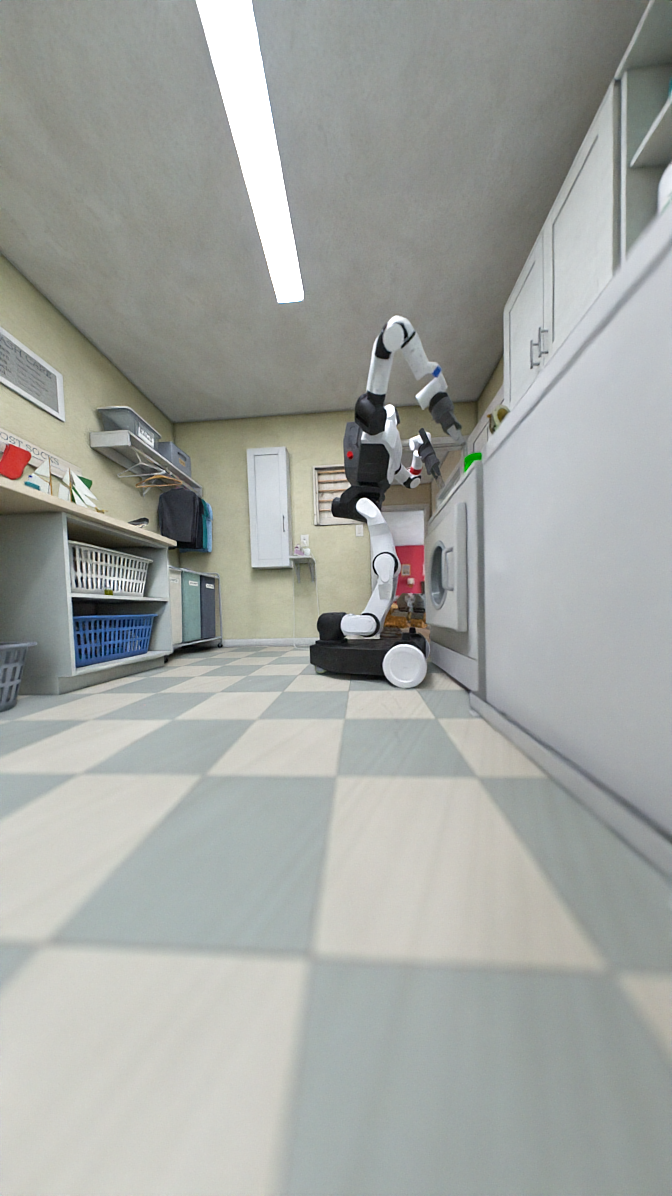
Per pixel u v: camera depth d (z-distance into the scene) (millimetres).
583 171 1036
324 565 2788
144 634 1854
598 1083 203
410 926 306
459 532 1064
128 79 1010
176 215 1358
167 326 1879
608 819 426
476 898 334
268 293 1702
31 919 325
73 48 952
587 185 1020
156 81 1015
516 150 1193
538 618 649
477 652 999
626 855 384
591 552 496
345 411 2721
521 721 730
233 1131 188
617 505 444
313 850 407
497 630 846
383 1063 214
